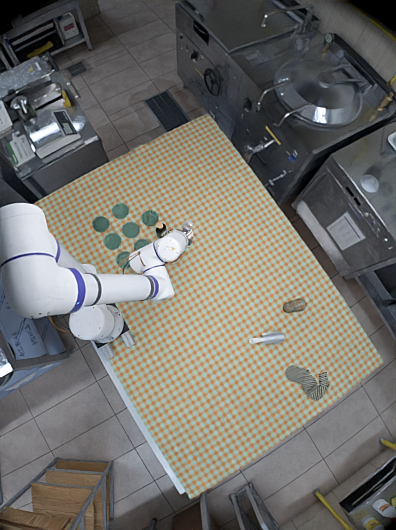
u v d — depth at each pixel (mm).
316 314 1525
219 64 1982
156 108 2793
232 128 2363
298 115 1701
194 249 1585
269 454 2126
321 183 1901
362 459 2121
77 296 713
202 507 1768
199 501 2038
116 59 2906
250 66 1808
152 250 1147
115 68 2875
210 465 1353
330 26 1833
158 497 2038
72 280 705
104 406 2175
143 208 1629
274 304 1531
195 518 1825
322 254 2480
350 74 1756
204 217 1626
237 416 1406
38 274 624
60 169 1733
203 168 1692
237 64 1808
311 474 2095
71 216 1609
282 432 1393
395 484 1516
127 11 3104
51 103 1732
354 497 1669
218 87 2083
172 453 1361
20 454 2068
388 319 2171
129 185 1657
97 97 2783
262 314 1518
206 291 1536
